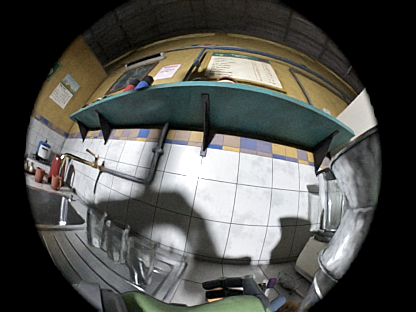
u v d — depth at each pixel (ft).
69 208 0.950
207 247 1.121
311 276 0.364
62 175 1.341
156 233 1.218
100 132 1.943
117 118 1.630
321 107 1.653
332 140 0.954
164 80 2.271
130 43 6.082
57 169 1.179
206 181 1.374
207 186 1.354
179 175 1.430
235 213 1.221
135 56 3.991
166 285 0.524
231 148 1.472
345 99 1.736
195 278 0.699
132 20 3.485
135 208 1.342
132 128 1.848
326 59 3.015
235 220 1.195
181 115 1.438
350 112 0.637
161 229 1.232
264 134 1.456
